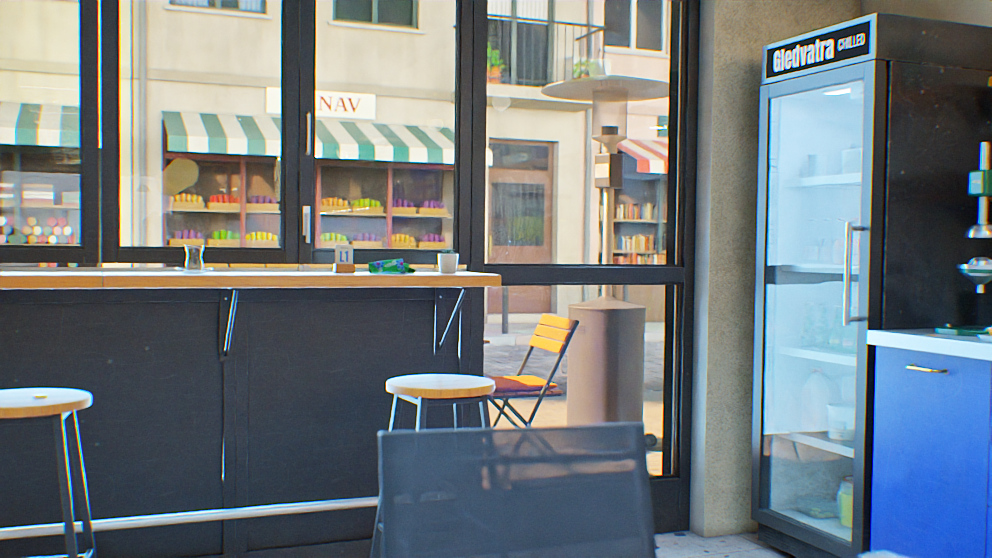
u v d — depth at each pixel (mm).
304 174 3420
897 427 3147
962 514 2912
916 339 3021
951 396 2948
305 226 3423
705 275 3959
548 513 1698
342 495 3534
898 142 3271
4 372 3109
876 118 3232
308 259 3437
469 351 3674
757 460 3799
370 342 3549
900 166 3278
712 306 3949
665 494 4020
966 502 2899
